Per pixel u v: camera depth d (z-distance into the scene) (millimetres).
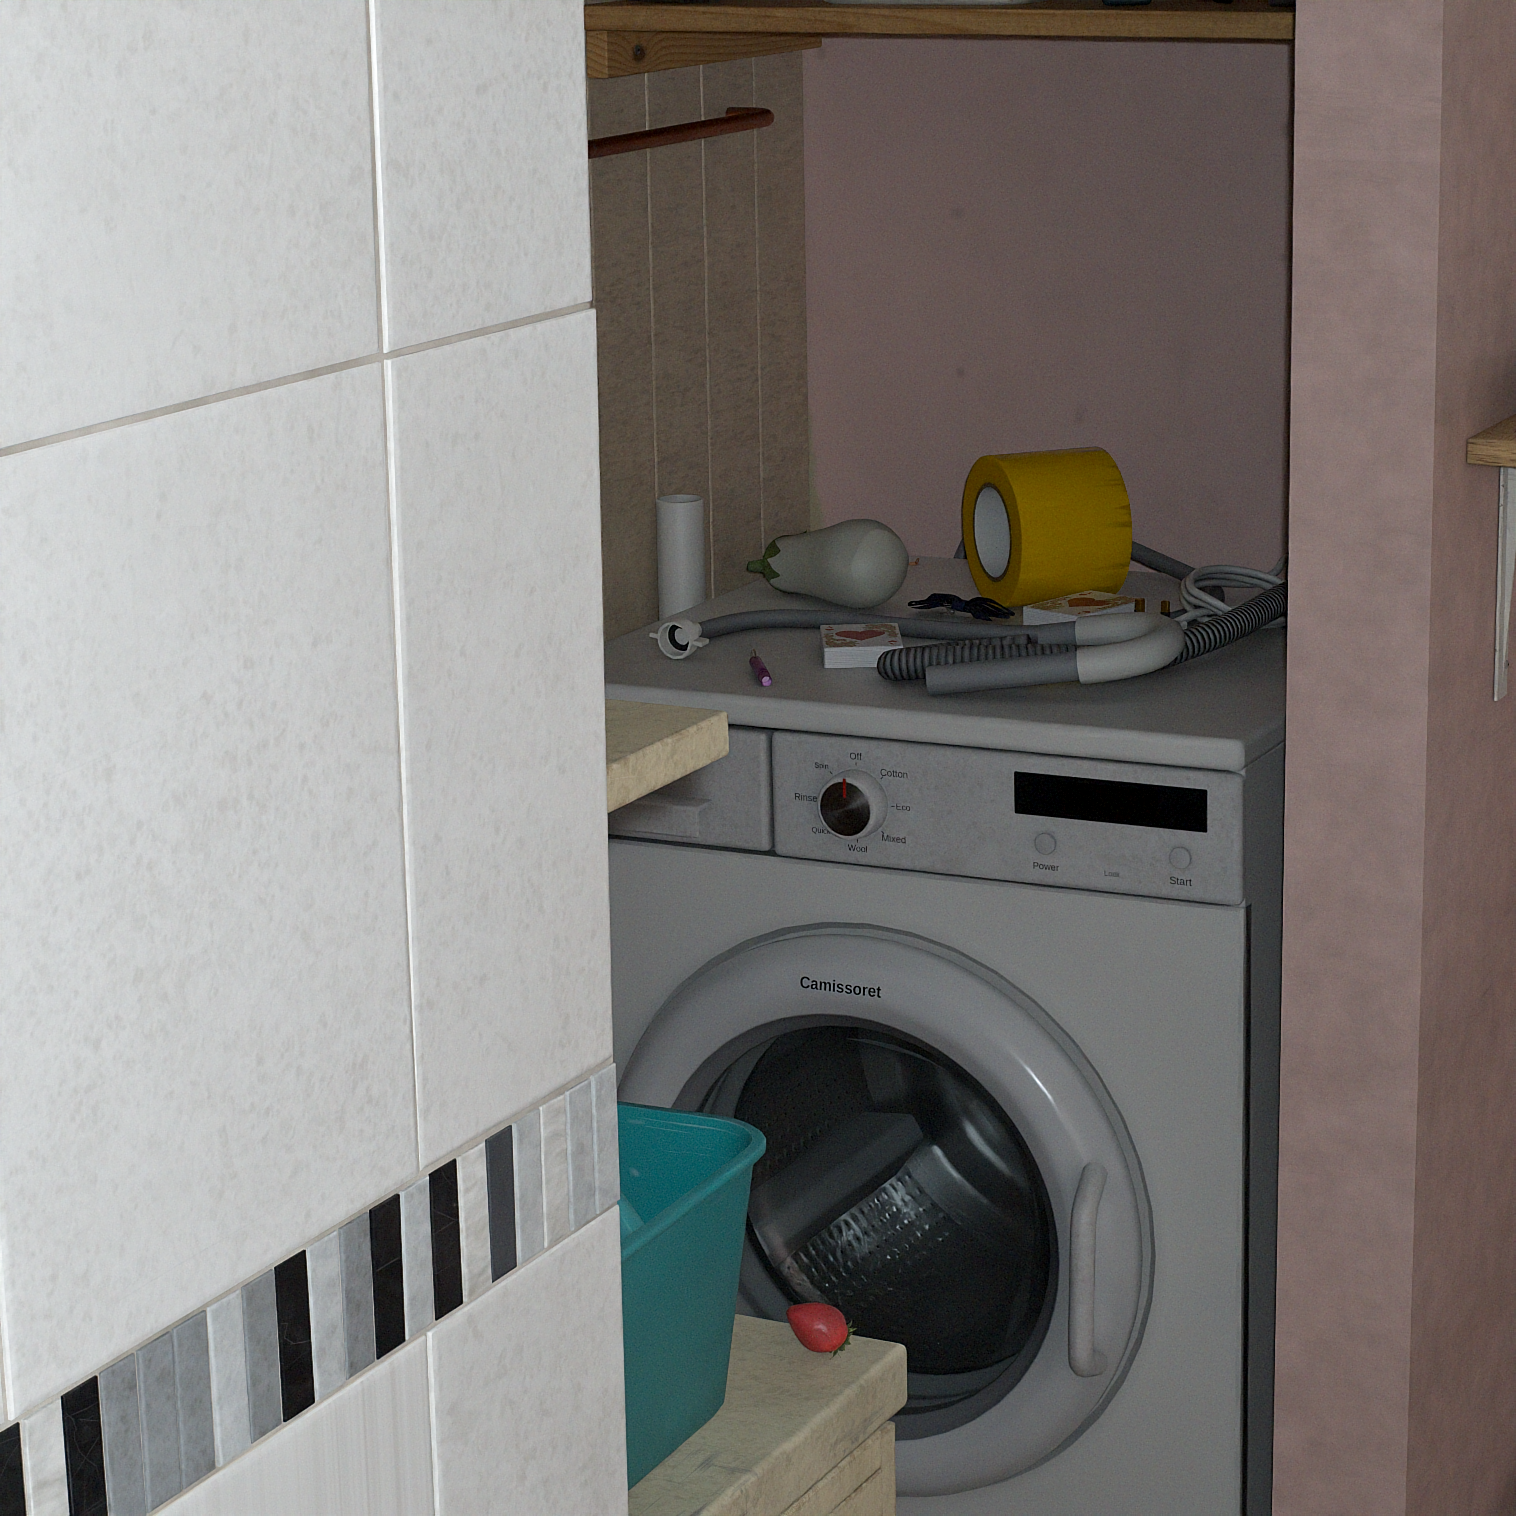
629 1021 3030
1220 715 2808
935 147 3463
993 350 3483
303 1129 1106
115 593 1000
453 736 1160
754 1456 1577
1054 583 3166
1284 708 2825
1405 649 2589
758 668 2958
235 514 1046
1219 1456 2875
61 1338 1008
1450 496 2592
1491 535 2691
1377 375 2553
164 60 996
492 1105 1205
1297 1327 2745
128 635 1007
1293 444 2592
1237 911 2765
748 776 2923
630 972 3019
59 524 975
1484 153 2588
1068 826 2807
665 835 2970
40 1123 992
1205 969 2787
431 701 1147
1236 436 3393
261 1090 1084
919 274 3500
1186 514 3433
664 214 3294
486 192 1146
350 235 1084
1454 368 2572
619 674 2997
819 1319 1665
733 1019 2929
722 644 3096
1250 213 3339
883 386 3543
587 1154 1263
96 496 988
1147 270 3396
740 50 3344
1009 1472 2926
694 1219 1550
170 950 1037
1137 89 3361
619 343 3245
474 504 1157
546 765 1213
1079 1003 2841
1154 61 3348
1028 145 3421
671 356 3330
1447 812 2659
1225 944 2775
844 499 3589
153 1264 1044
